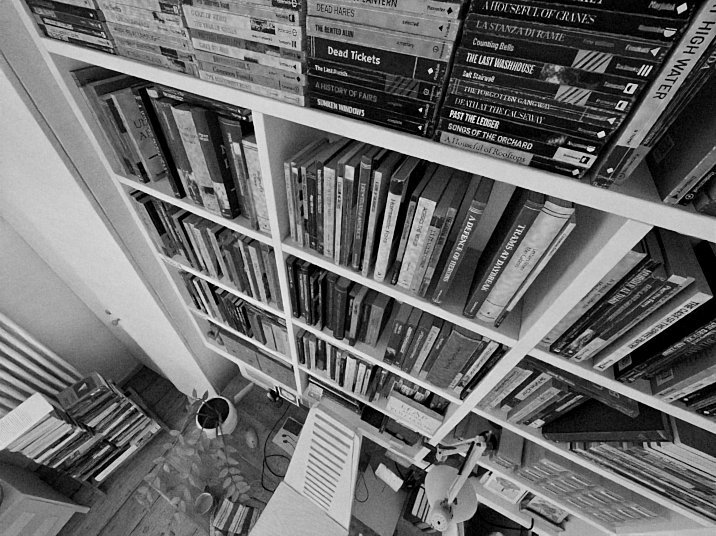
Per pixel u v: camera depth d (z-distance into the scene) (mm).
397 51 370
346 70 411
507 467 958
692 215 336
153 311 1293
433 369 783
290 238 729
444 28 338
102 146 814
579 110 329
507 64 332
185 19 477
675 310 420
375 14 360
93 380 1648
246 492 1449
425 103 393
